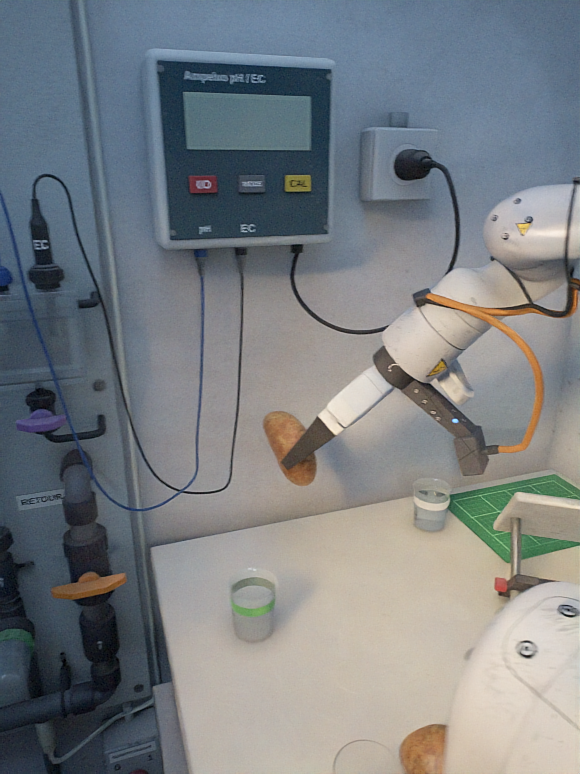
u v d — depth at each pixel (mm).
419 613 696
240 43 659
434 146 727
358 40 699
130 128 653
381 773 511
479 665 213
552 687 193
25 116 607
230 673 614
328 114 645
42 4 579
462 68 752
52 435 678
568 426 993
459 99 765
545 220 486
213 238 653
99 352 715
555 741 185
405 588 738
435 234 822
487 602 713
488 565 780
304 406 849
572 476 998
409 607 706
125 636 872
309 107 635
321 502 919
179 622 684
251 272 755
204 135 610
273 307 781
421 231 813
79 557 705
